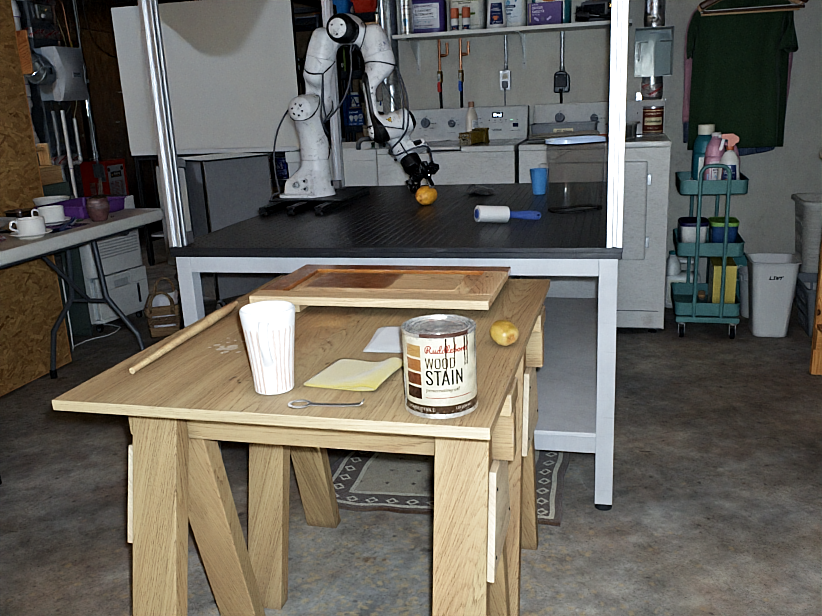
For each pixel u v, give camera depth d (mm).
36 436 2931
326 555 2078
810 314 3580
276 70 5310
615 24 1877
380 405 1173
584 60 4238
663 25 3980
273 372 1221
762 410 2857
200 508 1589
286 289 1776
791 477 2369
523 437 1697
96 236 2967
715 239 3612
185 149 5643
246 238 2421
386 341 1460
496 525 1276
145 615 1425
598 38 4190
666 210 3604
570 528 2151
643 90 4083
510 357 1357
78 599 1940
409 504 2297
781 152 4111
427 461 2570
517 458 1697
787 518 2149
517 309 1653
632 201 3598
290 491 2428
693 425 2760
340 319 1641
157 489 1409
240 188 4453
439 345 1087
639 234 3629
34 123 5723
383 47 2862
